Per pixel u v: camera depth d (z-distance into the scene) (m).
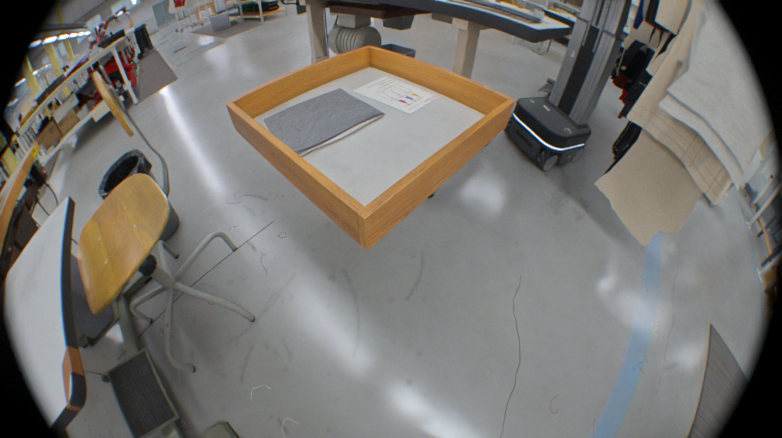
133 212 0.490
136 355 0.570
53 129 1.174
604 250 0.992
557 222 1.085
